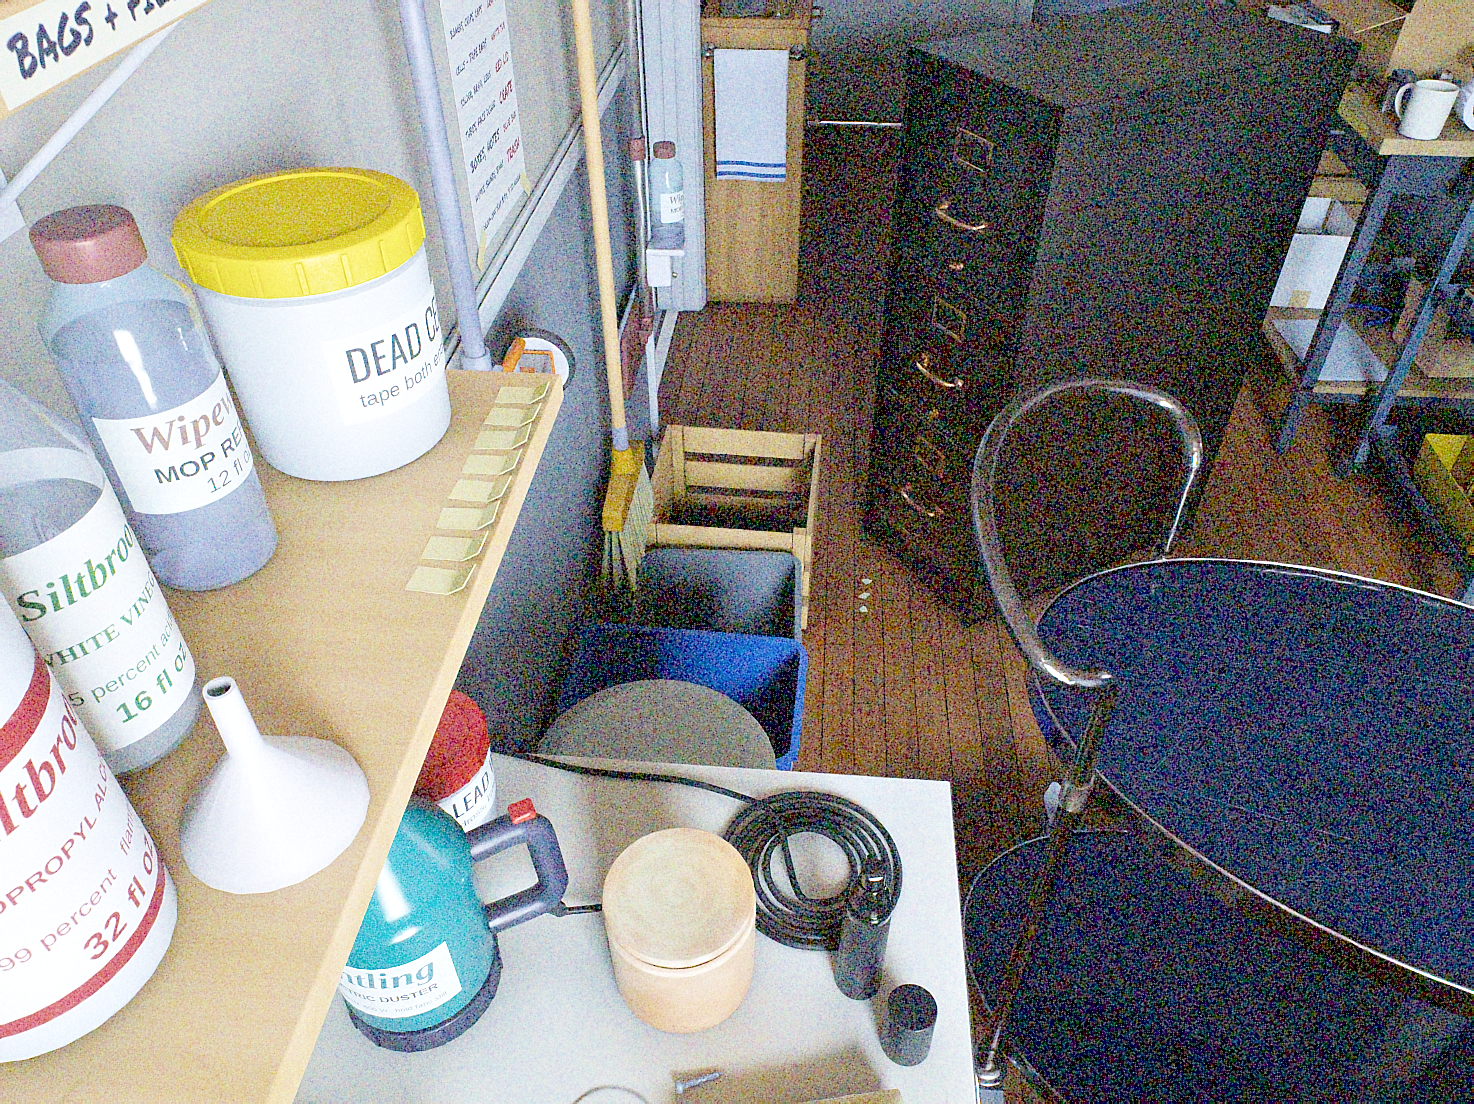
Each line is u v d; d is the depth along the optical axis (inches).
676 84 113.90
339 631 19.47
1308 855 38.87
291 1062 13.72
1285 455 107.37
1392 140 86.49
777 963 30.29
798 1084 27.75
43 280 20.25
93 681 15.57
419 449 23.37
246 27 26.78
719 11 113.38
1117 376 79.39
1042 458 80.49
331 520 21.93
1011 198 68.31
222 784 15.33
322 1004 14.56
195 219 20.70
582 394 67.70
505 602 52.74
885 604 90.97
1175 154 68.78
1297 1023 56.19
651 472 98.82
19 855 11.85
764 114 115.09
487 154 46.10
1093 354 76.38
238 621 19.68
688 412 113.62
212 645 19.21
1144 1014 56.58
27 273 19.83
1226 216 75.11
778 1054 28.34
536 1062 28.20
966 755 78.65
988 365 75.67
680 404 114.81
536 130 53.85
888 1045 27.93
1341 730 43.31
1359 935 36.47
